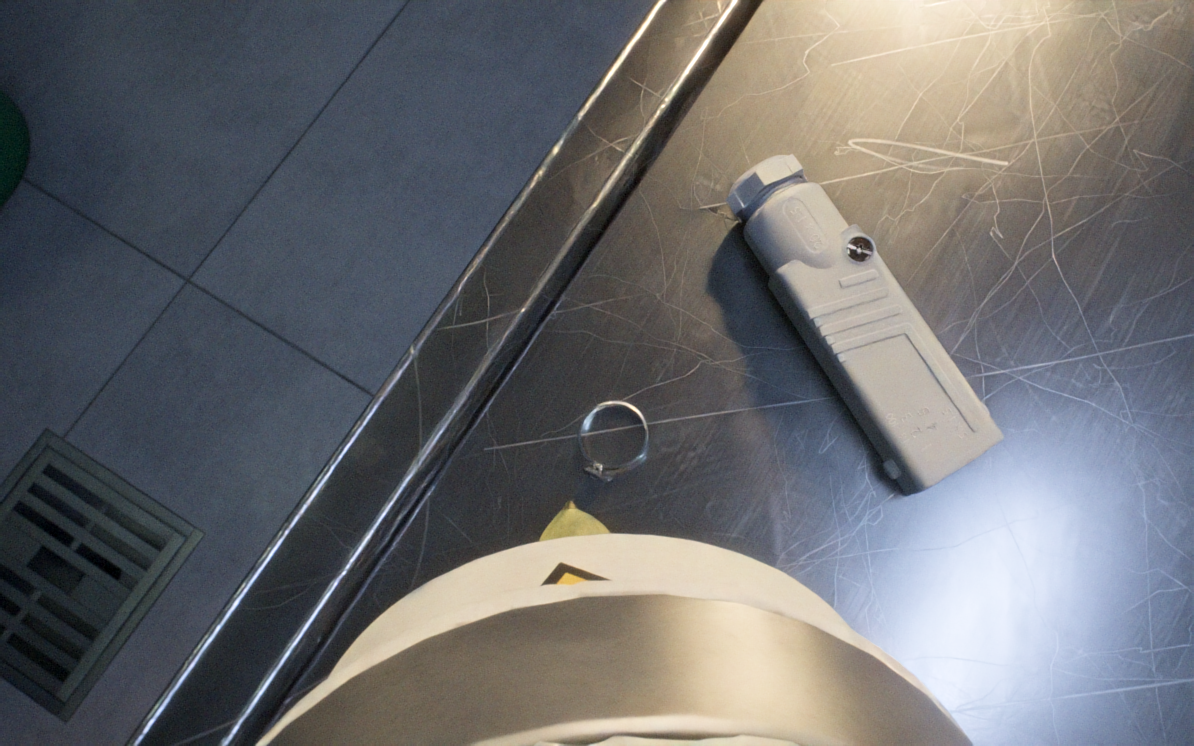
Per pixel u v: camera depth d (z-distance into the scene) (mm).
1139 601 250
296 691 244
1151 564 252
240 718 235
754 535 254
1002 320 269
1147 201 279
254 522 1046
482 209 1143
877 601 250
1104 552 253
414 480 251
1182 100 287
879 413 241
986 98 287
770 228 252
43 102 1180
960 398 241
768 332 269
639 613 74
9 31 1206
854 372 243
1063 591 250
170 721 235
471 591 113
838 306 246
